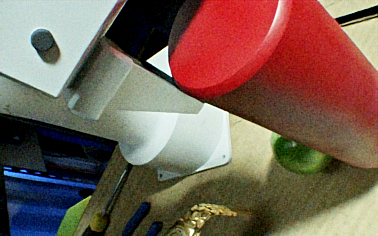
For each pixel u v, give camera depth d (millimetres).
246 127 353
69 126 300
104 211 506
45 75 86
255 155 333
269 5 87
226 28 98
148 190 455
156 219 424
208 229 353
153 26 2324
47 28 80
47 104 267
